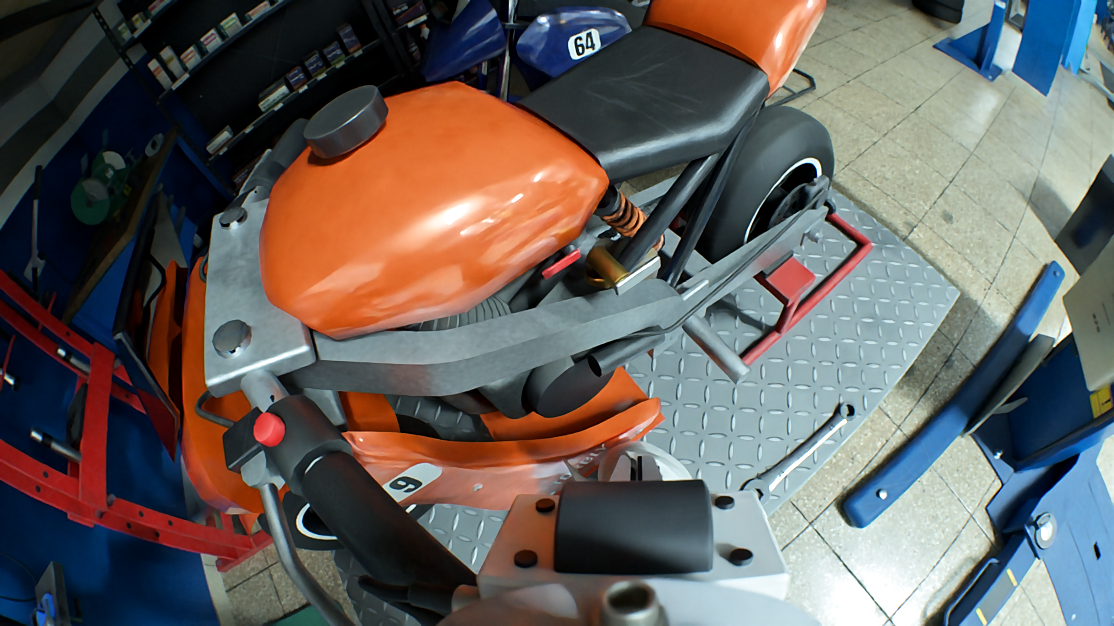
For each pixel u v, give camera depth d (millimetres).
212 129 1881
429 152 214
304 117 2118
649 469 171
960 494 829
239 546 1096
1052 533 534
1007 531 675
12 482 345
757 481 519
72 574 478
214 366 183
